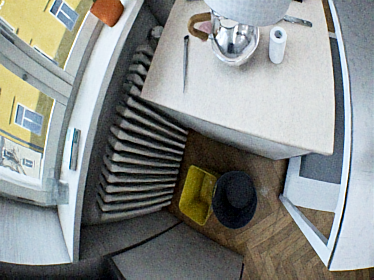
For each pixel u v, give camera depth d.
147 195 0.745
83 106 0.432
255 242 0.768
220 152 1.116
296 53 0.321
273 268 0.629
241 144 0.684
